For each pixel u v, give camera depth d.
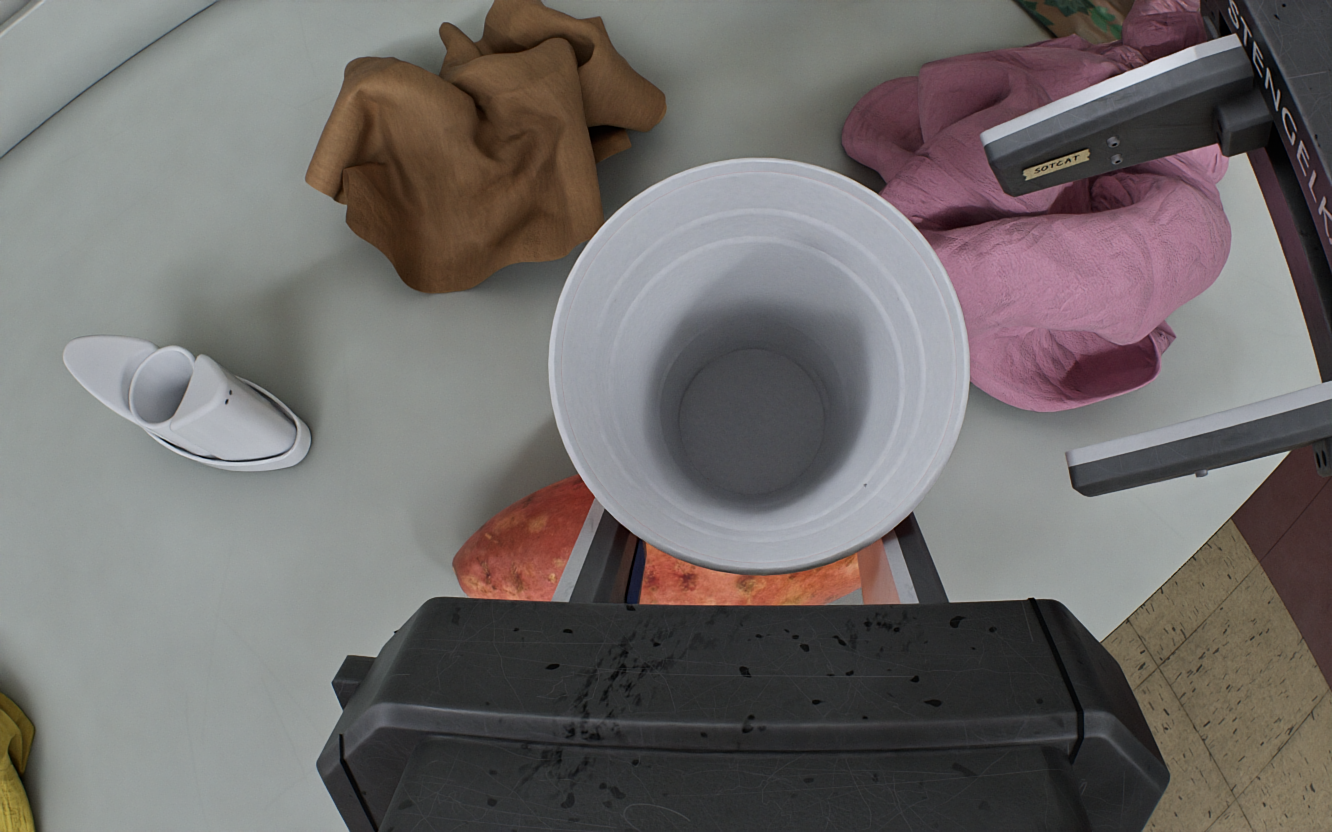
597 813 0.078
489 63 0.378
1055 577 0.360
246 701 0.356
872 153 0.417
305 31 0.503
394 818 0.078
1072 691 0.084
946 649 0.094
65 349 0.330
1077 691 0.084
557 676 0.094
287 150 0.465
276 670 0.361
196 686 0.358
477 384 0.405
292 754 0.347
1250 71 0.115
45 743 0.347
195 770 0.344
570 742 0.087
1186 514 0.366
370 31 0.497
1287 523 1.190
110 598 0.374
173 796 0.339
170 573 0.378
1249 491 0.368
